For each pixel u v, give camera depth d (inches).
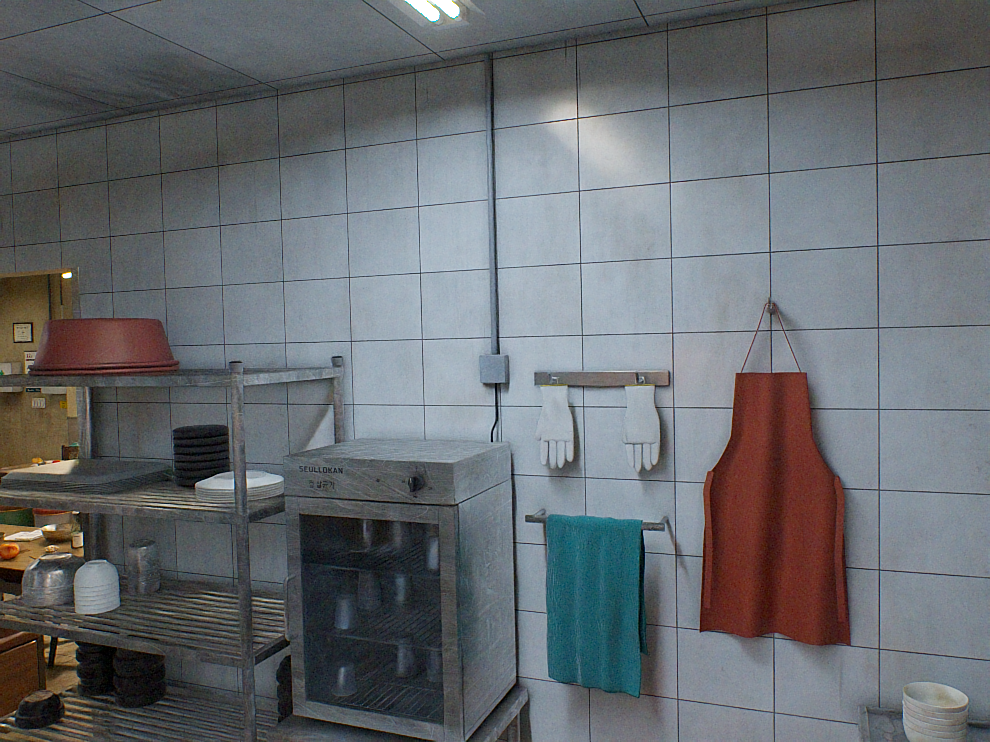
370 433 97.82
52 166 115.95
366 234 96.77
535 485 90.07
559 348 88.28
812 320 78.41
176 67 91.72
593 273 86.46
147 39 83.09
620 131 84.66
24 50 85.02
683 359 83.28
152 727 98.17
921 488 75.46
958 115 72.90
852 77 76.07
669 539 84.67
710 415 82.51
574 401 87.91
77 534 167.55
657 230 83.68
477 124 90.72
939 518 75.00
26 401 384.66
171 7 75.41
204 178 105.60
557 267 87.95
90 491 93.52
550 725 90.70
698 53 81.30
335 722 83.39
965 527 74.21
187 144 106.42
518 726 89.86
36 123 112.60
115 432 113.61
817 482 77.17
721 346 81.78
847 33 76.05
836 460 78.17
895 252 75.39
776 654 81.10
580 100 86.12
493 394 91.48
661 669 85.62
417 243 94.24
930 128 73.81
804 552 78.23
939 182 73.74
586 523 82.82
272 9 76.56
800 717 80.49
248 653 81.22
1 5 73.71
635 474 85.73
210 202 105.40
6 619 94.43
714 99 80.92
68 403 322.95
